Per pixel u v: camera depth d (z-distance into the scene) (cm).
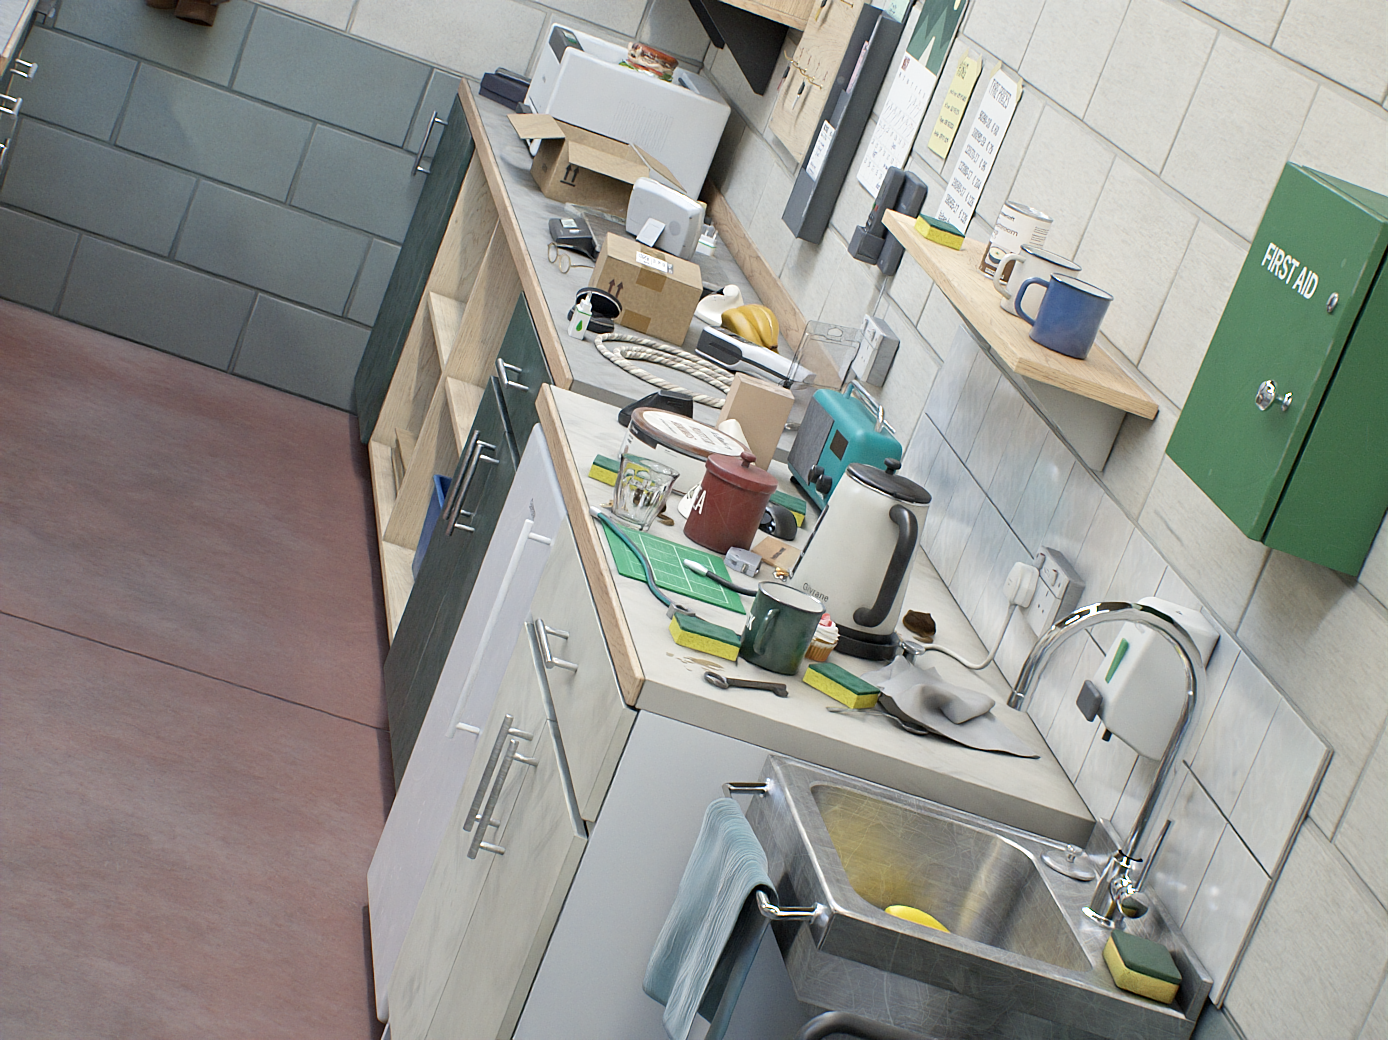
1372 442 343.3
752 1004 396.9
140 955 481.7
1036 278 433.1
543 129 687.9
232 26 800.0
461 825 460.3
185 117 804.7
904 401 540.1
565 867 389.0
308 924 515.2
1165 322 430.6
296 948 504.7
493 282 680.8
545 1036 394.7
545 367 548.1
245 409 798.0
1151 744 378.7
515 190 677.6
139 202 809.3
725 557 448.1
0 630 589.4
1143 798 383.2
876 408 493.3
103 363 789.9
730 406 505.1
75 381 765.4
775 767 378.9
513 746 420.7
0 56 598.2
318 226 816.5
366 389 793.9
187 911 502.8
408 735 563.9
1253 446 351.0
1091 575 424.2
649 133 727.6
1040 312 433.6
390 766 597.1
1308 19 415.1
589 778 389.8
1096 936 363.3
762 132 720.3
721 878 361.5
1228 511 352.0
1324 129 398.0
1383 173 376.0
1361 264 338.4
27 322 800.1
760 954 395.2
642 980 394.2
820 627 416.7
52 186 805.5
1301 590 361.1
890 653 430.6
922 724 403.4
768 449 507.3
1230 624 377.4
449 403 668.7
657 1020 395.9
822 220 631.5
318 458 780.0
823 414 502.4
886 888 385.0
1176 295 429.9
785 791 371.7
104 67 799.0
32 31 794.4
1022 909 379.2
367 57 806.1
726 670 398.9
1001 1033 346.5
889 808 383.1
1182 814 370.4
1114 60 488.8
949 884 386.1
